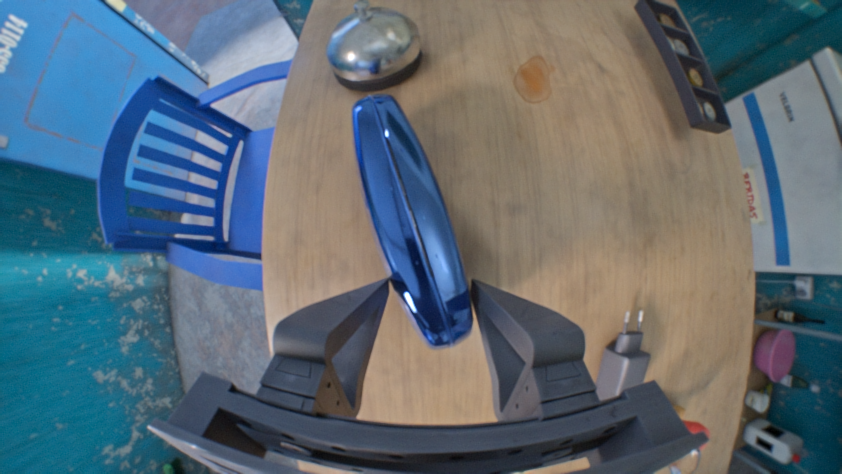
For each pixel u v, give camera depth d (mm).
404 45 162
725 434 158
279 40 1219
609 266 185
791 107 419
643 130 193
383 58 163
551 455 51
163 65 793
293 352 67
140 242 377
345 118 199
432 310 117
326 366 67
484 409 179
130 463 571
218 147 1166
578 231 188
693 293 178
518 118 196
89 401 499
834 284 445
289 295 190
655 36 165
